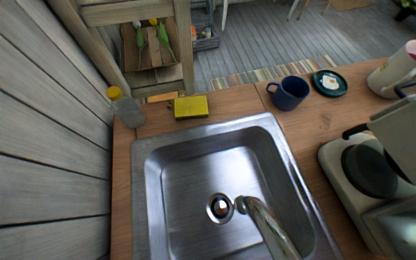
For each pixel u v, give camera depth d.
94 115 0.494
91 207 0.399
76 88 0.432
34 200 0.265
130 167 0.493
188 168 0.643
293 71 1.837
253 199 0.205
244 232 0.549
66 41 0.429
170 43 0.832
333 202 0.454
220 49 1.997
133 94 0.722
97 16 0.427
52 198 0.298
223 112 0.583
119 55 0.846
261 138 0.595
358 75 0.667
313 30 2.178
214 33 1.974
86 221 0.372
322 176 0.485
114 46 0.796
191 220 0.563
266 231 0.160
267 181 0.613
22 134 0.266
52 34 0.382
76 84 0.436
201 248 0.528
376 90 0.619
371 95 0.622
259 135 0.593
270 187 0.599
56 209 0.301
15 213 0.234
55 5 0.380
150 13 0.451
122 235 0.416
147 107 0.590
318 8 2.413
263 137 0.584
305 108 0.593
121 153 0.512
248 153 0.672
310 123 0.565
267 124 0.560
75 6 0.402
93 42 0.474
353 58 1.945
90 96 0.493
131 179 0.474
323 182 0.478
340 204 0.452
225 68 1.856
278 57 1.942
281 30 2.173
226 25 2.212
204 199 0.594
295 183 0.474
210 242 0.536
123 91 0.678
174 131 0.546
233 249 0.528
